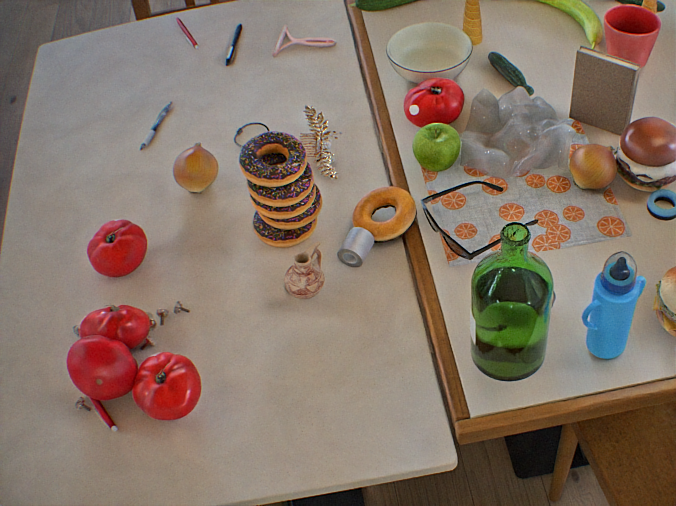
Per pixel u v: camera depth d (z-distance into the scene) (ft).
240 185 5.198
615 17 5.709
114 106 5.671
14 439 4.176
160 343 4.533
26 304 4.687
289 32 6.095
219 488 4.051
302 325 4.600
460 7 6.175
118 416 4.271
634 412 5.412
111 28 6.232
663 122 4.940
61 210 5.110
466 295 4.657
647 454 5.241
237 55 5.951
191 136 5.464
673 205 5.016
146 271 4.819
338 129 5.474
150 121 5.564
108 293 4.729
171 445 4.181
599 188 5.004
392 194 4.941
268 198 4.574
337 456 4.158
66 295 4.723
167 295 4.719
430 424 4.260
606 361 4.414
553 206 5.020
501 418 4.229
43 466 4.092
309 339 4.549
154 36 6.134
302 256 4.585
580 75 5.176
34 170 5.329
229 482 4.070
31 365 4.445
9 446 4.151
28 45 10.289
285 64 5.874
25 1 10.969
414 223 4.951
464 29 5.837
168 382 4.130
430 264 4.779
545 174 5.168
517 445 6.919
